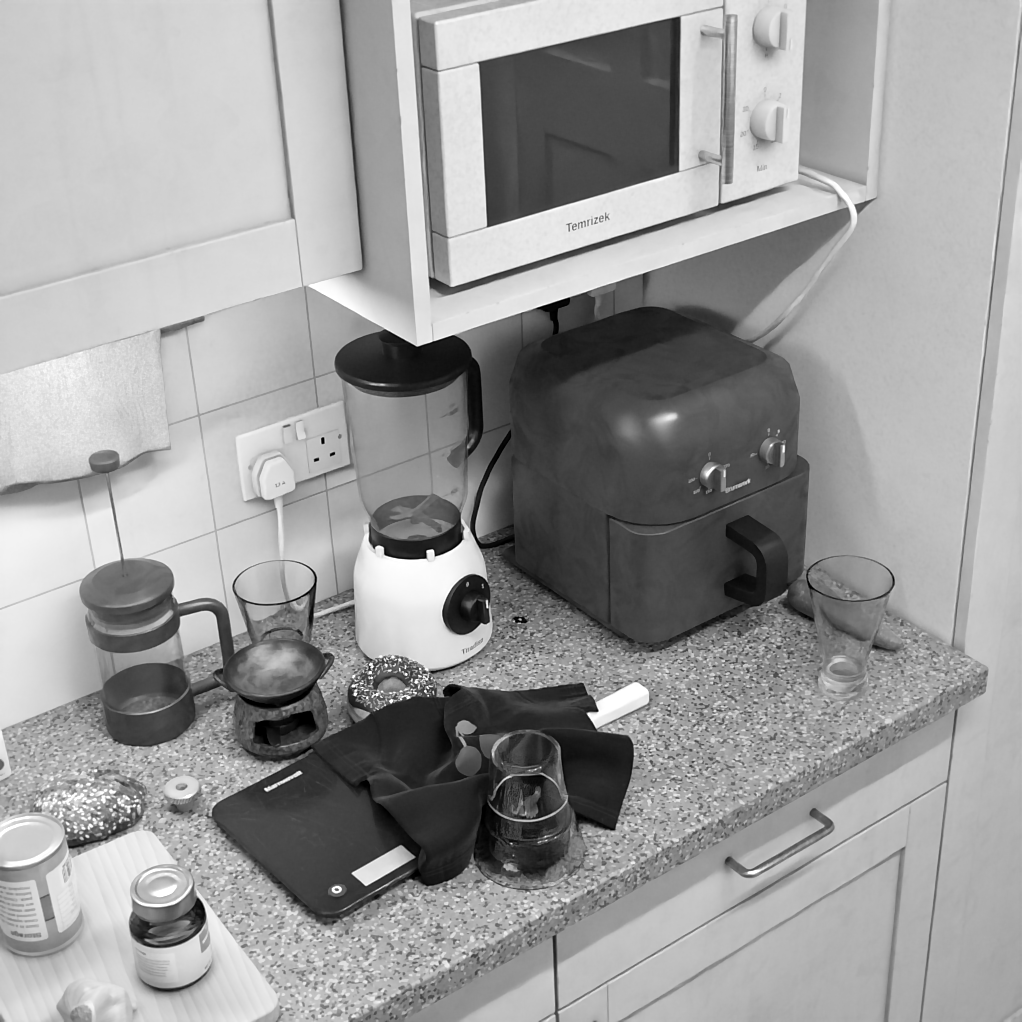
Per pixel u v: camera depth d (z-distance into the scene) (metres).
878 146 1.776
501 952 1.562
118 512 1.848
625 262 1.622
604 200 1.614
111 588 1.756
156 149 1.378
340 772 1.738
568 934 1.680
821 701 1.850
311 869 1.617
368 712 1.812
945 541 1.891
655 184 1.645
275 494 1.926
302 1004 1.489
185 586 1.941
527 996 1.679
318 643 1.991
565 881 1.614
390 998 1.493
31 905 1.499
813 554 2.088
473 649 1.932
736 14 1.570
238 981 1.492
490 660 1.946
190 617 1.962
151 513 1.874
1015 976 2.357
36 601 1.829
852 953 2.054
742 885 1.836
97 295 1.389
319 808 1.697
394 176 1.443
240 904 1.605
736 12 1.622
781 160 1.738
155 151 1.378
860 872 1.977
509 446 2.162
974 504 1.838
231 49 1.384
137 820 1.713
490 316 1.546
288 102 1.426
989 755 2.069
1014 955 2.329
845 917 2.010
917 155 1.741
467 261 1.542
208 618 1.978
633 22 1.551
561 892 1.601
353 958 1.536
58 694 1.893
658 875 1.665
